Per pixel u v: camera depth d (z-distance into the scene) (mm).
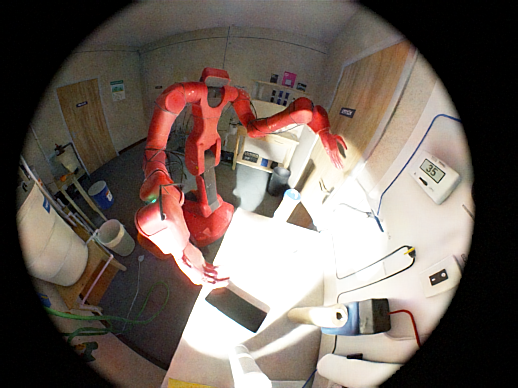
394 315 125
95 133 1586
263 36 1163
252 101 1917
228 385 168
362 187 448
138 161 2338
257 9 621
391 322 120
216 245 1433
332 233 571
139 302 800
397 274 176
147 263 1096
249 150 2776
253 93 1825
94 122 1454
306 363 230
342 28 525
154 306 825
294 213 1369
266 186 2365
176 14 614
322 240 661
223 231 1279
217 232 1205
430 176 127
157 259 1160
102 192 1224
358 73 468
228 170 2532
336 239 521
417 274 122
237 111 683
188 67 1733
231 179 2341
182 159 2591
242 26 1072
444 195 92
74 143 1192
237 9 645
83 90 880
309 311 285
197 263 291
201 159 732
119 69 1302
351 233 433
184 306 908
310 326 341
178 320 801
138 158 2421
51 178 876
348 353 162
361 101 480
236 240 588
